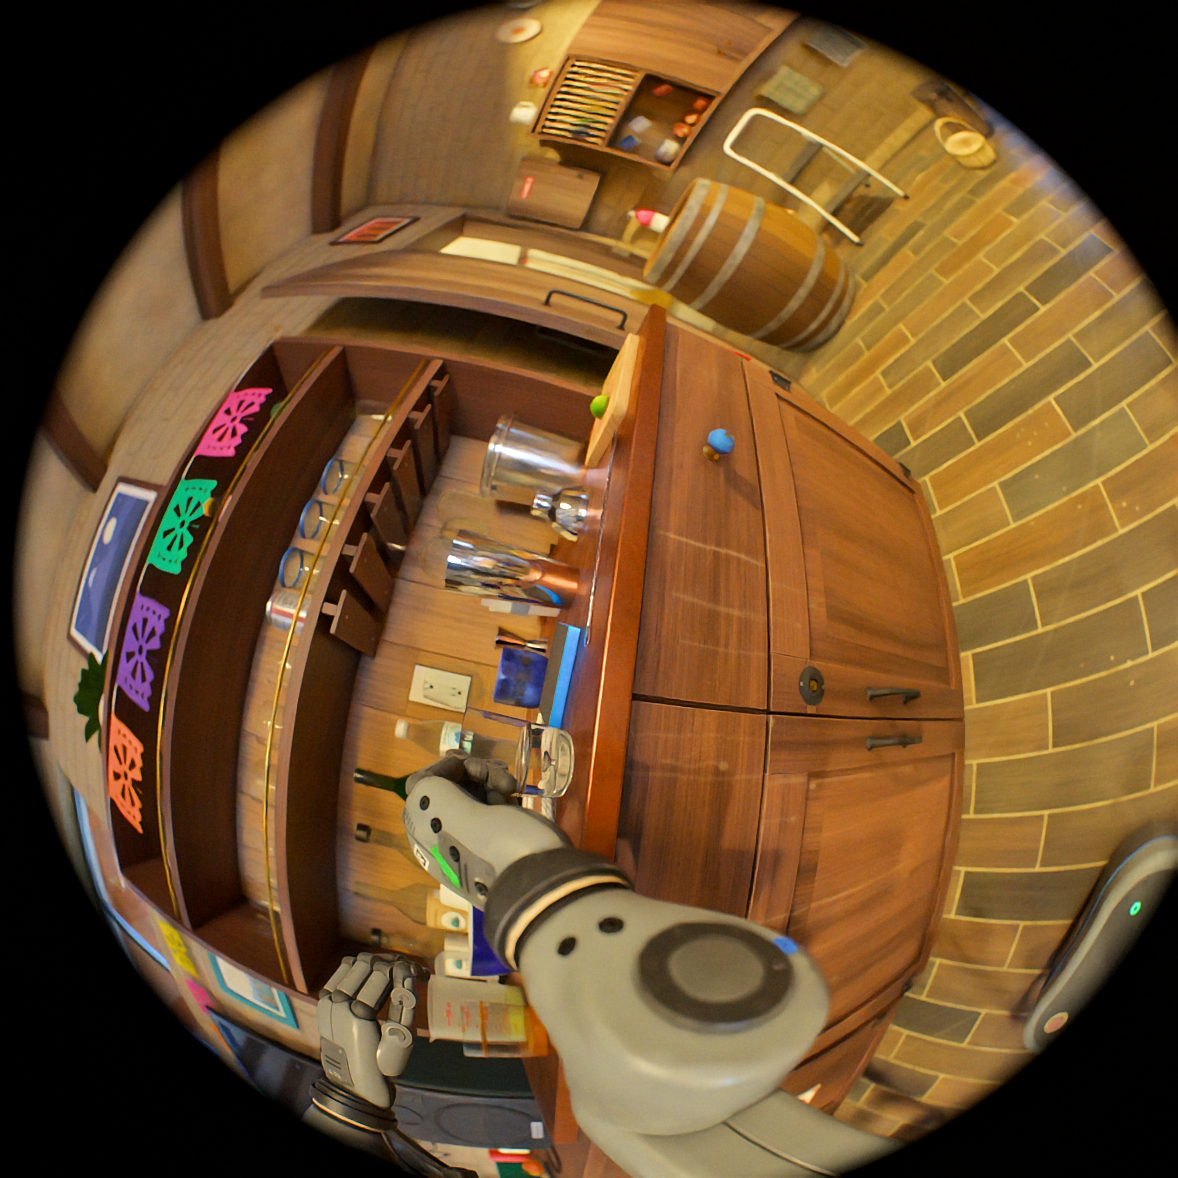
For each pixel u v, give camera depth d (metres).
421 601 0.701
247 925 0.243
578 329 0.742
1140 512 0.205
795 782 0.359
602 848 0.256
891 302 0.927
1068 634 0.403
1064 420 0.385
